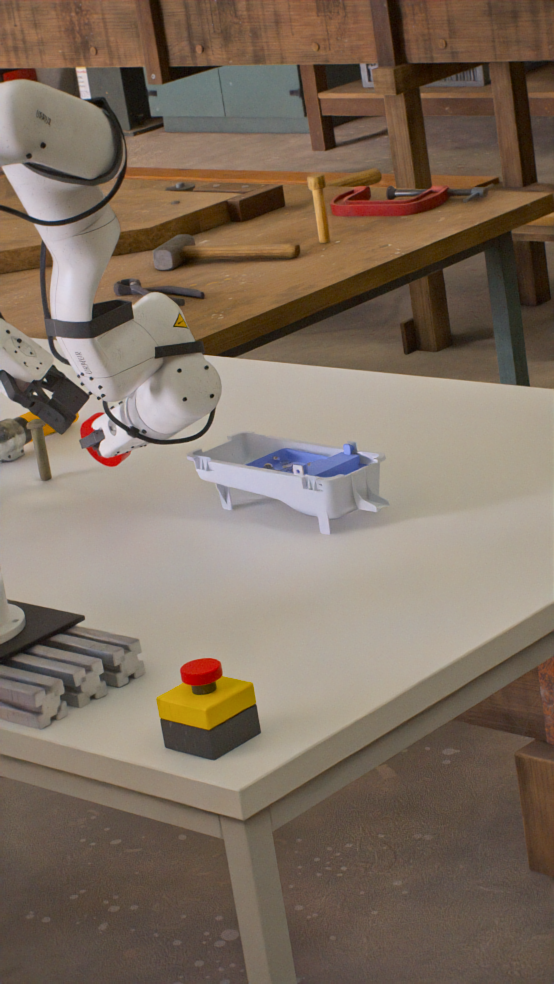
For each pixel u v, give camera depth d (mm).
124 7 6992
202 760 2310
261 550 2849
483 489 2937
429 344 6575
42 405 3024
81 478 3225
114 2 7013
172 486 3133
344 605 2640
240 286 4234
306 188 4963
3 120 2511
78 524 3043
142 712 2443
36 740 2427
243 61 6744
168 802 2330
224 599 2713
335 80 10039
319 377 3518
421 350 6603
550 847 3659
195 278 4345
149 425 2872
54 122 2547
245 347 4097
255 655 2542
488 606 2574
